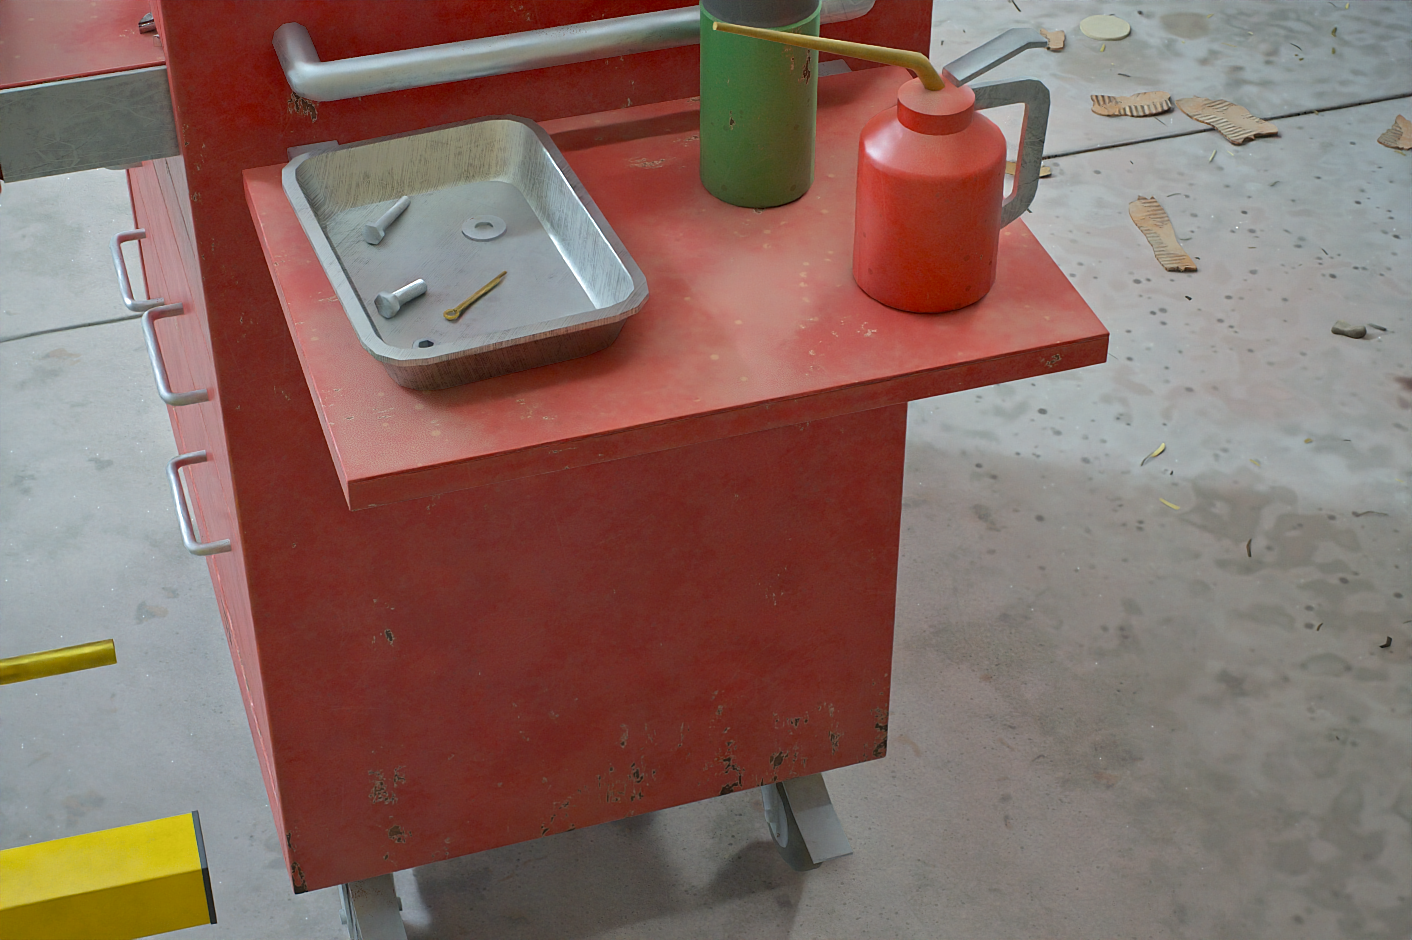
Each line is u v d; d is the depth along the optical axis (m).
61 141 1.447
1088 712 2.178
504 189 1.411
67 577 2.319
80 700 2.188
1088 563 2.337
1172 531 2.375
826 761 1.928
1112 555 2.346
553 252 1.362
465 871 2.029
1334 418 2.516
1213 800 2.093
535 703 1.794
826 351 1.298
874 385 1.283
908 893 2.011
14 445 2.479
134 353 2.604
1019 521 2.386
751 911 1.995
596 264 1.325
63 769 2.120
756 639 1.825
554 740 1.822
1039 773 2.118
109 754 2.135
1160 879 2.023
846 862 2.037
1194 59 3.108
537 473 1.247
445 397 1.265
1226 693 2.197
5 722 2.166
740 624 1.811
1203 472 2.446
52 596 2.298
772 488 1.742
